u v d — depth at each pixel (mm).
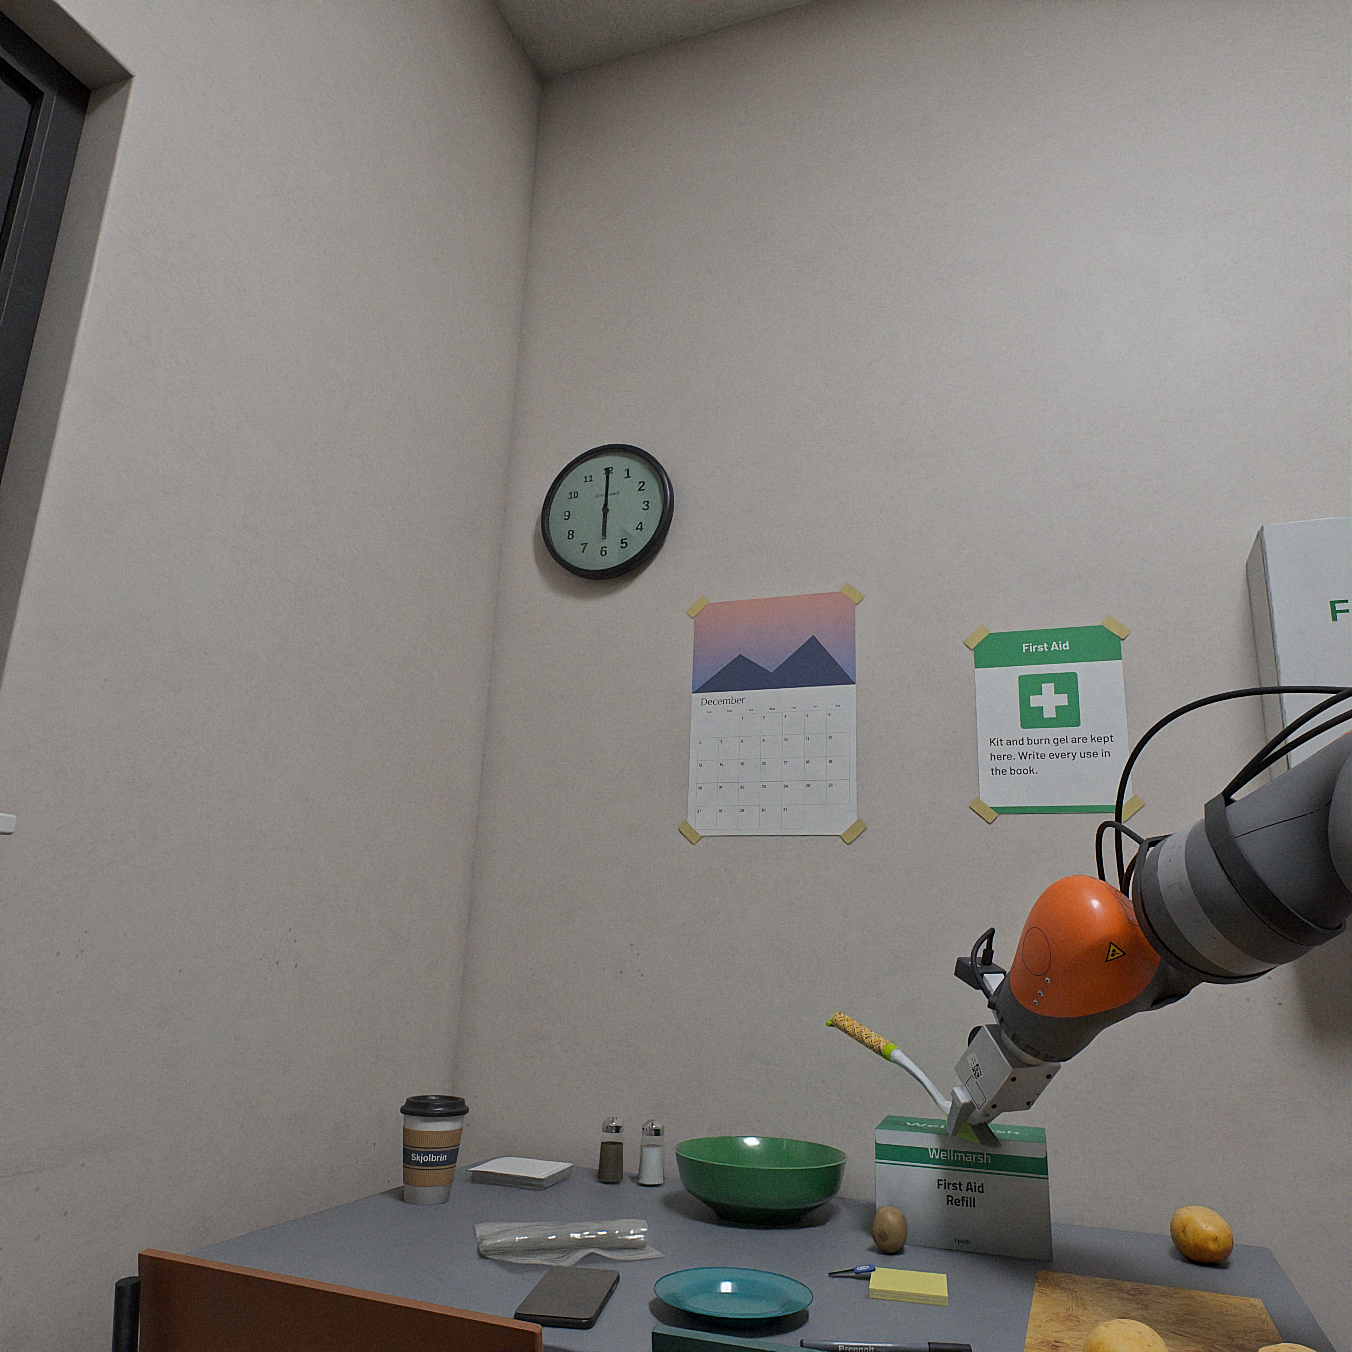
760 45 2082
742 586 1781
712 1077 1582
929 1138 1255
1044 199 1771
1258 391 1563
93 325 1165
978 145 1845
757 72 2067
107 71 1235
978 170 1832
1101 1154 1376
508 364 2053
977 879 1522
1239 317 1602
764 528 1796
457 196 1911
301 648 1450
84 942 1108
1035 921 1074
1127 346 1652
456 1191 1417
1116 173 1737
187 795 1248
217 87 1364
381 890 1583
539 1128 1657
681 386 1934
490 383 1983
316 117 1549
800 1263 1140
